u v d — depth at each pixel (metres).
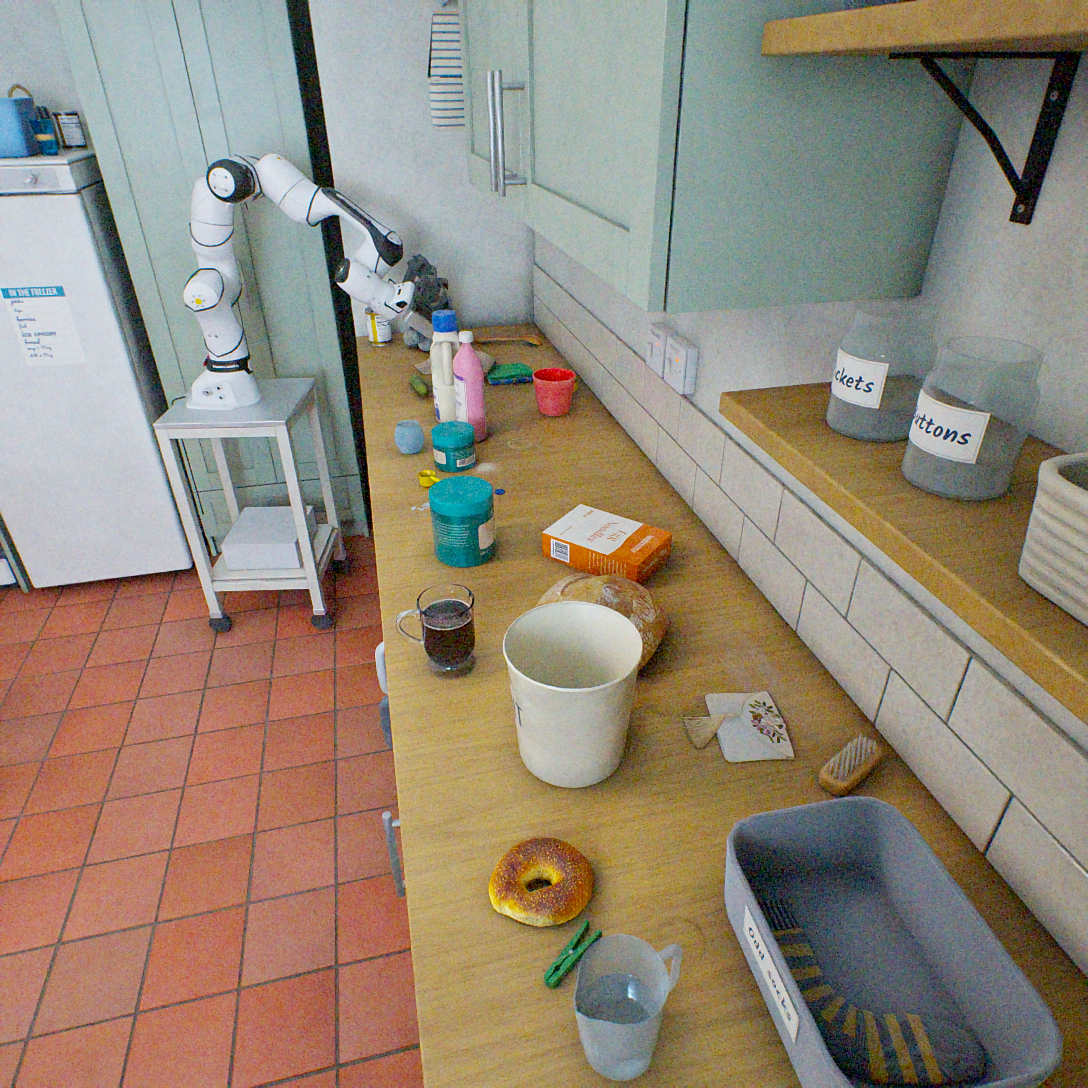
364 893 1.766
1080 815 0.685
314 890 1.776
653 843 0.833
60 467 2.573
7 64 2.487
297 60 2.409
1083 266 0.623
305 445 2.878
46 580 2.765
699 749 0.950
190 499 2.358
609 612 0.919
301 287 2.590
